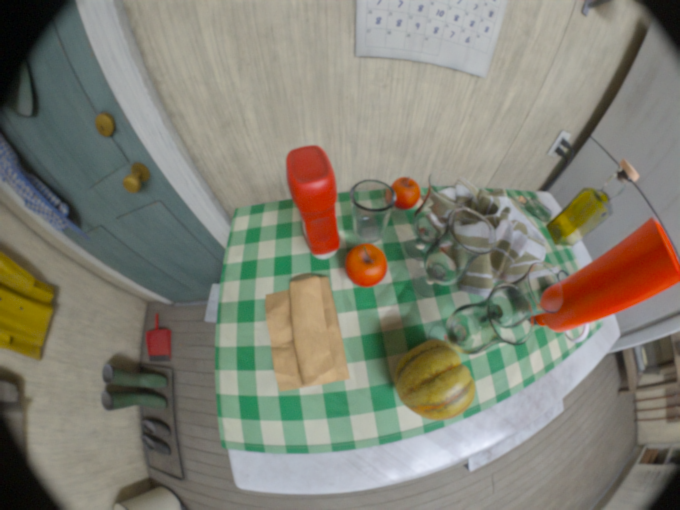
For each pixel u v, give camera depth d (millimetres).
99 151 201
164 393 773
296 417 207
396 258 324
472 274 277
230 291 288
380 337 263
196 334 1000
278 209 372
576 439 564
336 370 228
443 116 386
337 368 229
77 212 276
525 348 246
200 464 594
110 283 721
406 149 470
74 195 231
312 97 323
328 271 310
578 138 385
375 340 261
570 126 352
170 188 389
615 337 226
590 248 424
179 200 432
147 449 528
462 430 195
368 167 510
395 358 249
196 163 378
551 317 193
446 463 172
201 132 318
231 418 195
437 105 360
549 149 452
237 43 190
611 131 233
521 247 298
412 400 168
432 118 391
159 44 124
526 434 186
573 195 465
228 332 256
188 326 1018
